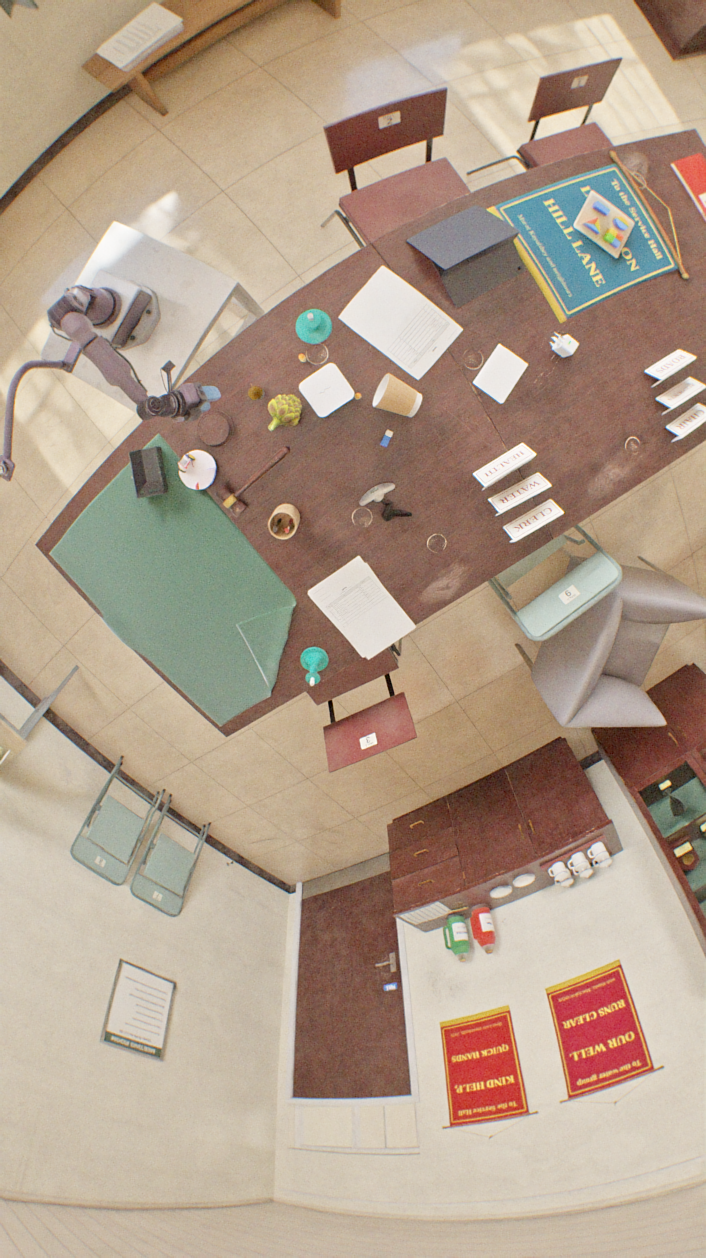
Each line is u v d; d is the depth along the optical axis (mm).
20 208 1104
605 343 1025
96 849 2338
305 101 999
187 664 1574
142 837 2658
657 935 1703
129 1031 1669
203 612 1468
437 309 1006
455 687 2587
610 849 2206
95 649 2413
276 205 1317
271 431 1180
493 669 2528
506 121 1024
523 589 2268
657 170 656
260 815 3189
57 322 622
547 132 1029
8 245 1209
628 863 2169
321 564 1392
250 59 814
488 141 1106
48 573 2155
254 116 1034
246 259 1448
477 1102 1456
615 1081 1153
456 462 1233
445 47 772
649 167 657
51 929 1760
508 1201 800
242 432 1178
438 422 1174
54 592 2215
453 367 1092
